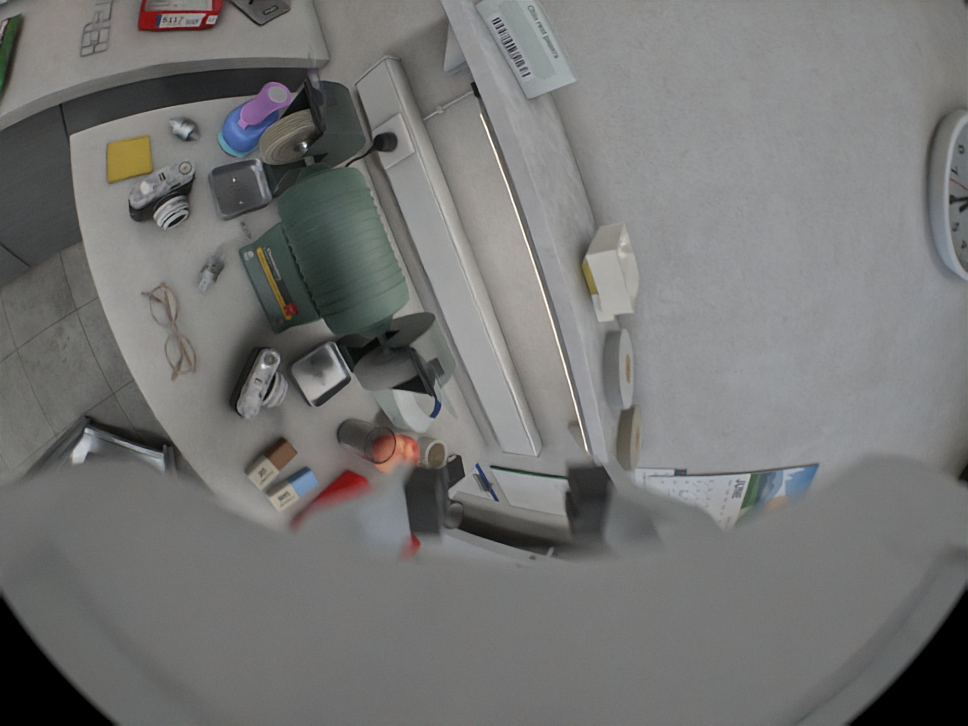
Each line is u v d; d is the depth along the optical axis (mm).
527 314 605
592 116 403
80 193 188
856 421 308
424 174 536
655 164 389
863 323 274
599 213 462
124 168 244
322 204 328
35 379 309
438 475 77
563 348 392
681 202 392
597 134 412
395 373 390
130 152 249
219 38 343
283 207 330
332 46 551
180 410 302
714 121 320
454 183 564
